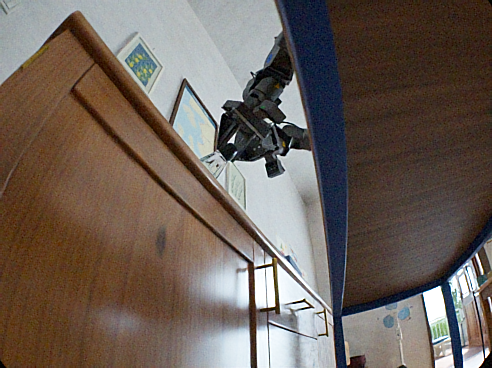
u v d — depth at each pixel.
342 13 0.149
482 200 0.326
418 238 0.401
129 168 0.268
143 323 0.210
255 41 2.337
